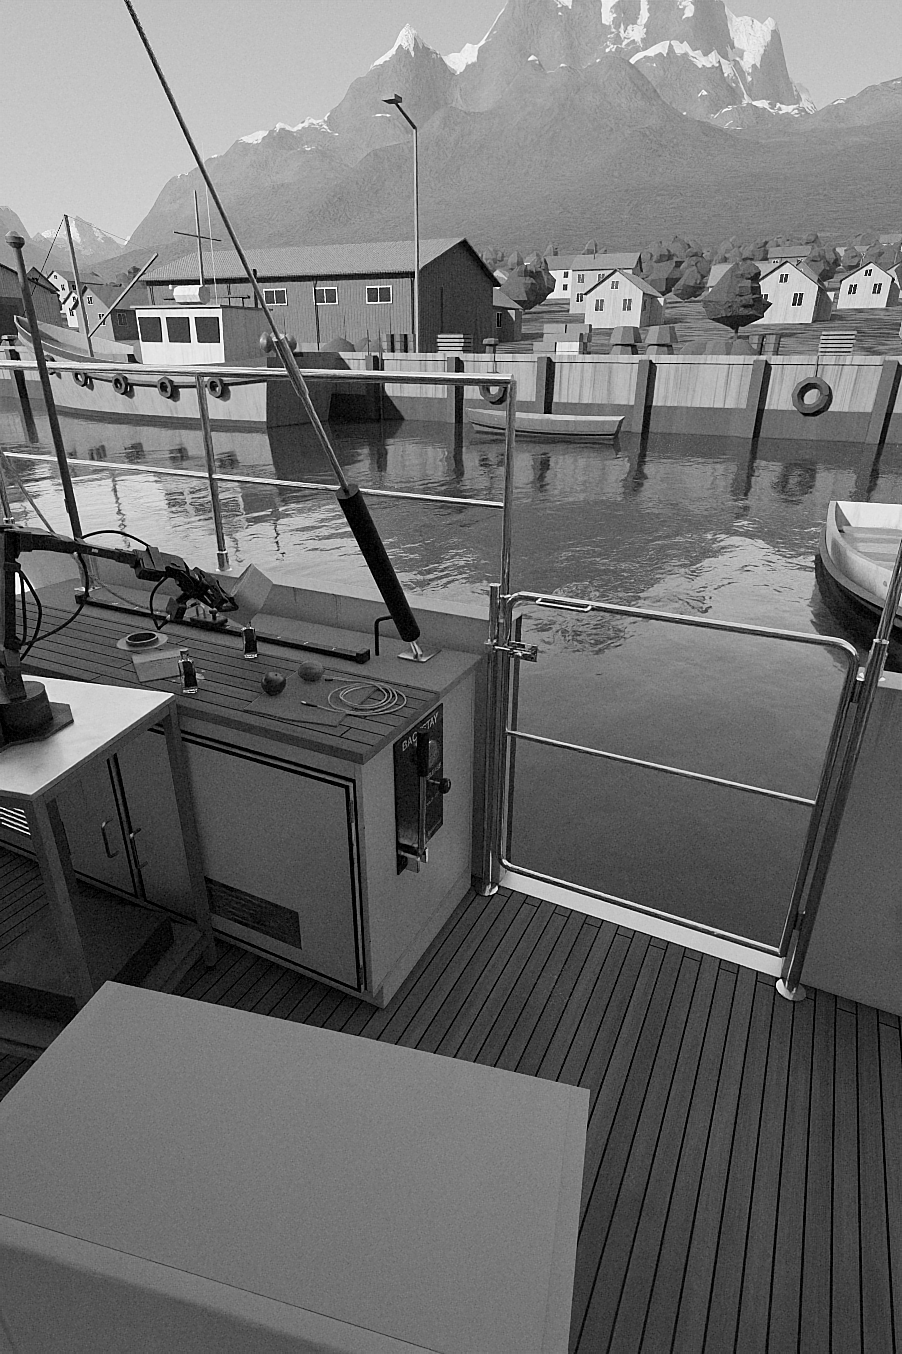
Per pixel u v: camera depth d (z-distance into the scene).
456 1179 0.896
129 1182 0.892
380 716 1.802
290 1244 0.832
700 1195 1.613
